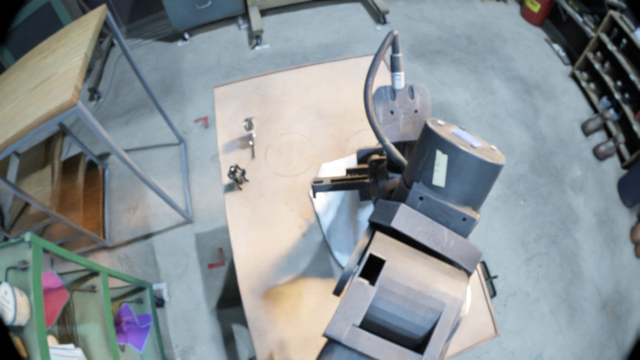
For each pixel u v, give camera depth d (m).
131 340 1.086
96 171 1.530
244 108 0.710
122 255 1.387
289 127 0.685
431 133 0.187
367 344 0.136
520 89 1.872
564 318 1.208
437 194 0.186
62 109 0.597
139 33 2.184
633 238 1.326
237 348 1.221
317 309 0.524
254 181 0.630
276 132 0.680
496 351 1.180
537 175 1.579
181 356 1.187
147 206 1.508
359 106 0.710
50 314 0.772
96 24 0.730
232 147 0.665
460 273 0.163
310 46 1.992
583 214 1.463
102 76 1.976
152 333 1.112
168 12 1.778
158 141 1.683
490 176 0.177
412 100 0.245
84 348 0.749
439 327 0.139
